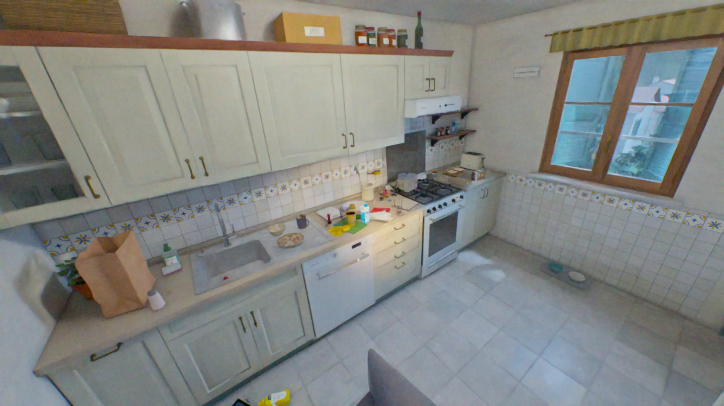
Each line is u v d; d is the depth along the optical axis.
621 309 2.260
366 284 2.196
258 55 1.465
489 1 2.043
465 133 3.093
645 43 1.961
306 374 1.887
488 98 2.999
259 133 1.589
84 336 1.213
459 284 2.651
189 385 1.533
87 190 1.212
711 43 1.709
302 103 1.693
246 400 1.745
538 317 2.233
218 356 1.591
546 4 2.208
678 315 2.172
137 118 1.244
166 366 1.421
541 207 2.847
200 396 1.596
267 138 1.626
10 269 1.130
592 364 1.842
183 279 1.562
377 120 2.088
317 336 2.031
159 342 1.364
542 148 2.687
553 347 1.976
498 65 2.812
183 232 1.785
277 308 1.747
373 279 2.232
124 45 1.146
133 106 1.223
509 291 2.526
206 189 1.792
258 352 1.918
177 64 1.272
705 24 1.661
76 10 1.069
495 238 3.389
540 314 2.260
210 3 1.303
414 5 2.043
